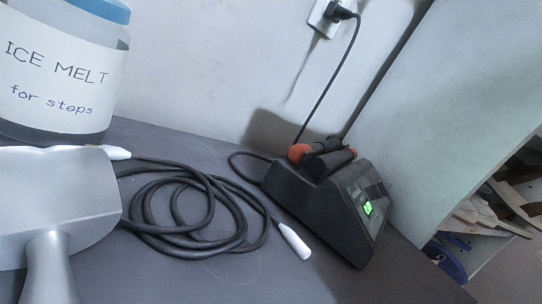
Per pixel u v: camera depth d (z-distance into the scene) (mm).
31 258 170
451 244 816
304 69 549
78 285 190
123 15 275
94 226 196
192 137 462
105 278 200
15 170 246
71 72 262
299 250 312
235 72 486
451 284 444
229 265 255
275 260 290
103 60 272
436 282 426
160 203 285
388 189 571
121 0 373
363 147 634
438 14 568
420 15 615
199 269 237
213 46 447
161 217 269
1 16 242
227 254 266
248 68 493
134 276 209
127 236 235
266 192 395
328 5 489
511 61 468
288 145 641
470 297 438
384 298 328
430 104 540
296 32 500
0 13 242
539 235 1528
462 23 532
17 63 252
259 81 516
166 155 373
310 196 360
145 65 419
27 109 266
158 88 443
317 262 323
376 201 442
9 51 249
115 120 395
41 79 258
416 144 545
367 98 679
